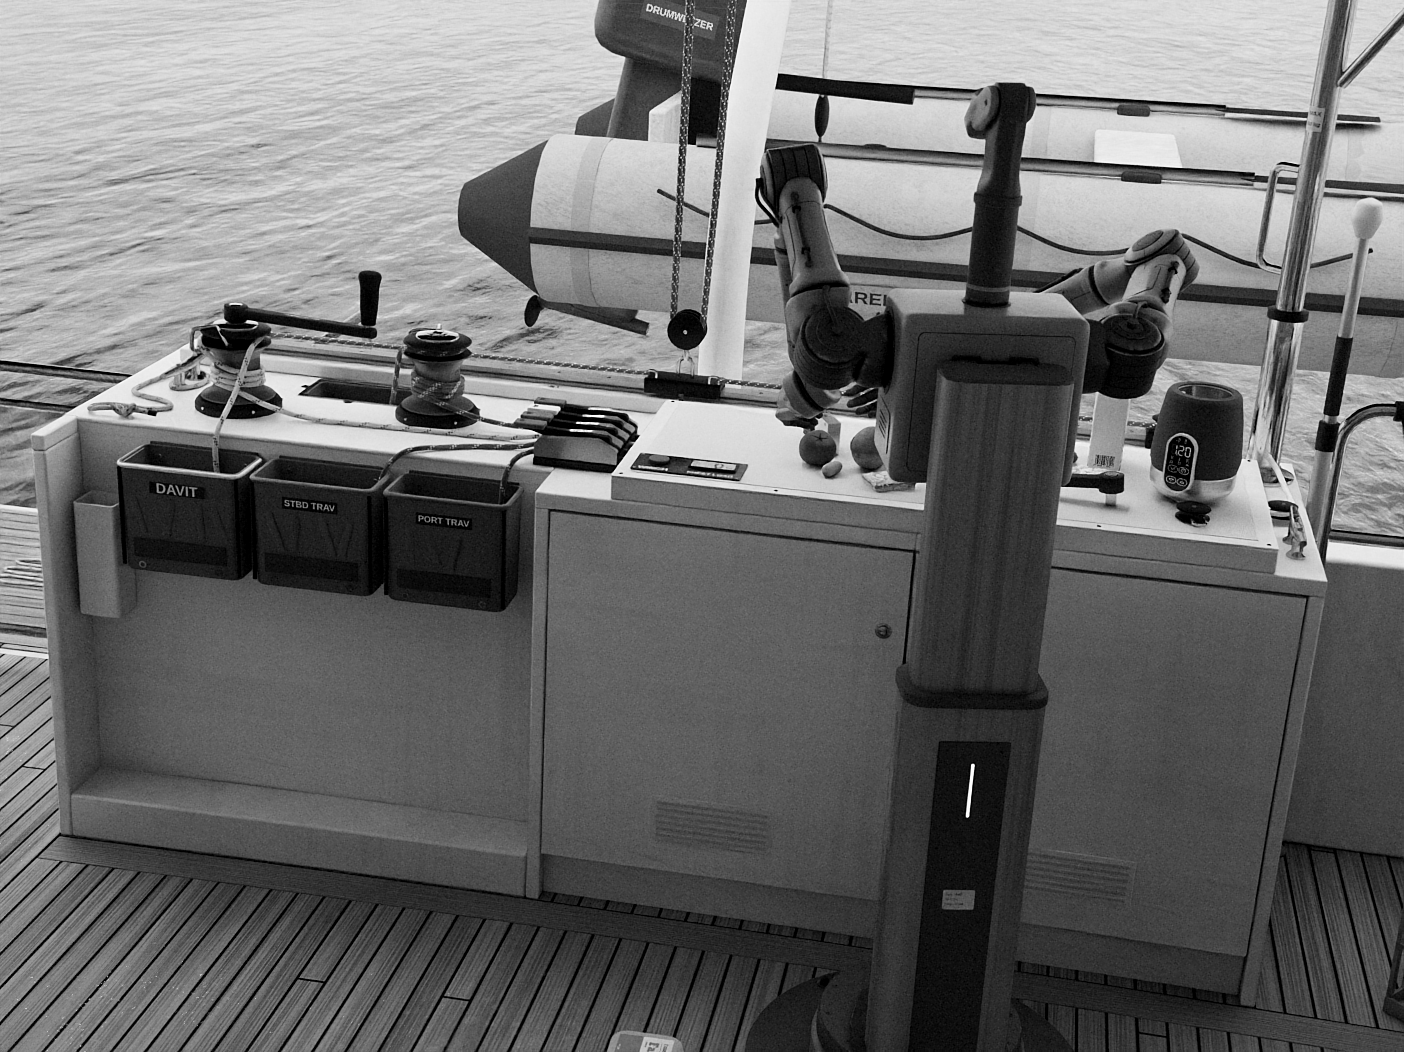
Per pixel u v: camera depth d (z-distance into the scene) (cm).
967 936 278.6
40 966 328.3
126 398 361.3
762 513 320.6
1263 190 443.5
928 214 442.5
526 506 340.7
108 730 372.3
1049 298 271.6
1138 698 319.4
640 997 327.3
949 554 258.8
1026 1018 319.9
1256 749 318.8
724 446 340.1
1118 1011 331.5
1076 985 337.9
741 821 340.1
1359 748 379.2
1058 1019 328.2
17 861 358.5
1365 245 326.3
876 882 340.1
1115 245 435.5
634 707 336.9
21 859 359.2
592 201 453.7
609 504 324.6
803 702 330.7
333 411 361.0
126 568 355.0
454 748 360.2
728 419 355.0
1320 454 339.4
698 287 456.6
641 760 340.3
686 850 344.9
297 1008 320.1
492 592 335.0
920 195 444.9
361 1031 315.1
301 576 340.7
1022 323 260.3
